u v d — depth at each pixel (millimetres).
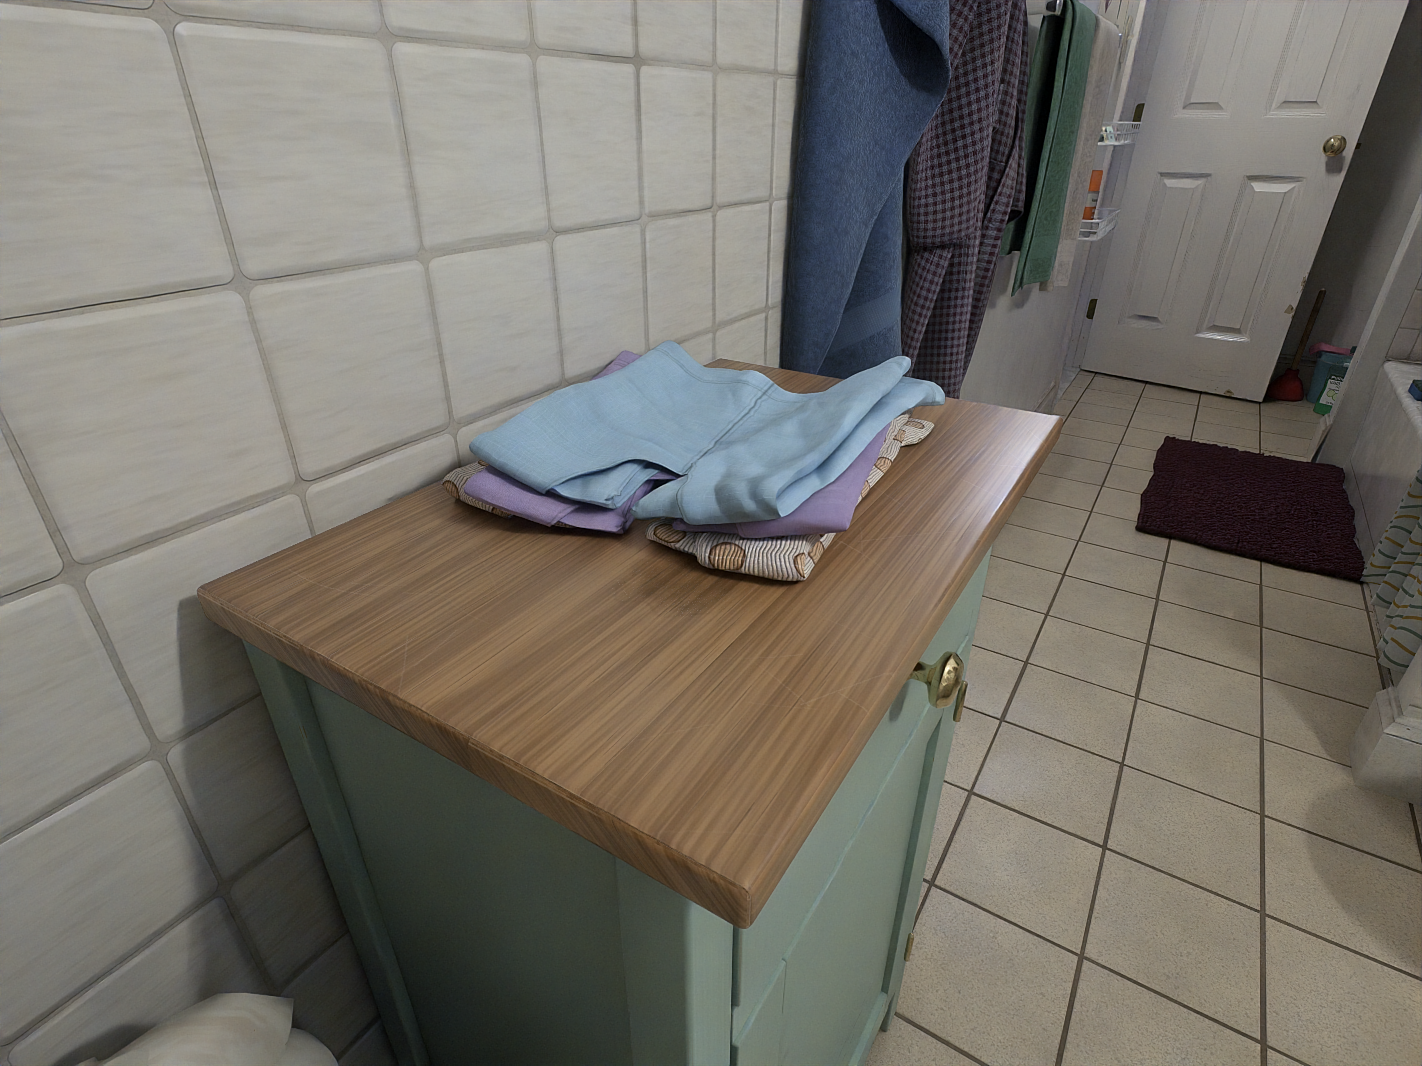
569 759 265
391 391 450
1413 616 1271
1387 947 1041
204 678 399
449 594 358
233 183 350
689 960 278
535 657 316
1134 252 3138
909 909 789
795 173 777
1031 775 1315
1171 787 1291
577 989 364
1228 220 2894
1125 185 3074
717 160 666
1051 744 1381
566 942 348
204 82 331
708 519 364
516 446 415
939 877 1137
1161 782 1301
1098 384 3280
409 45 404
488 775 276
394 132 410
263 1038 344
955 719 685
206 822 422
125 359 333
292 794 465
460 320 478
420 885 422
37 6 281
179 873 416
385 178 412
